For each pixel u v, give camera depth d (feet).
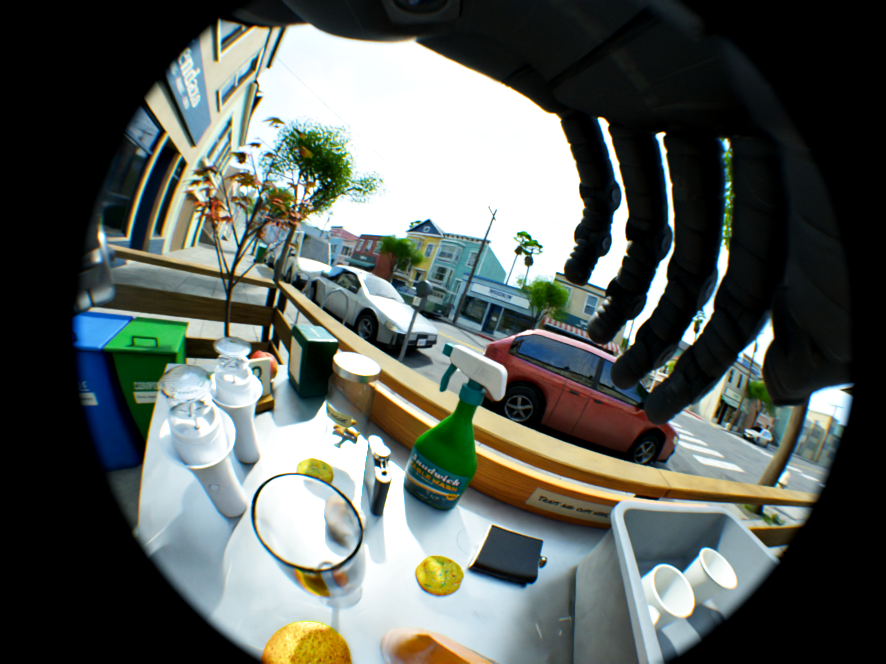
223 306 1.962
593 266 0.192
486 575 0.400
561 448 1.309
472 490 1.029
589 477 1.008
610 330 0.184
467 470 0.789
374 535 0.492
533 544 0.563
